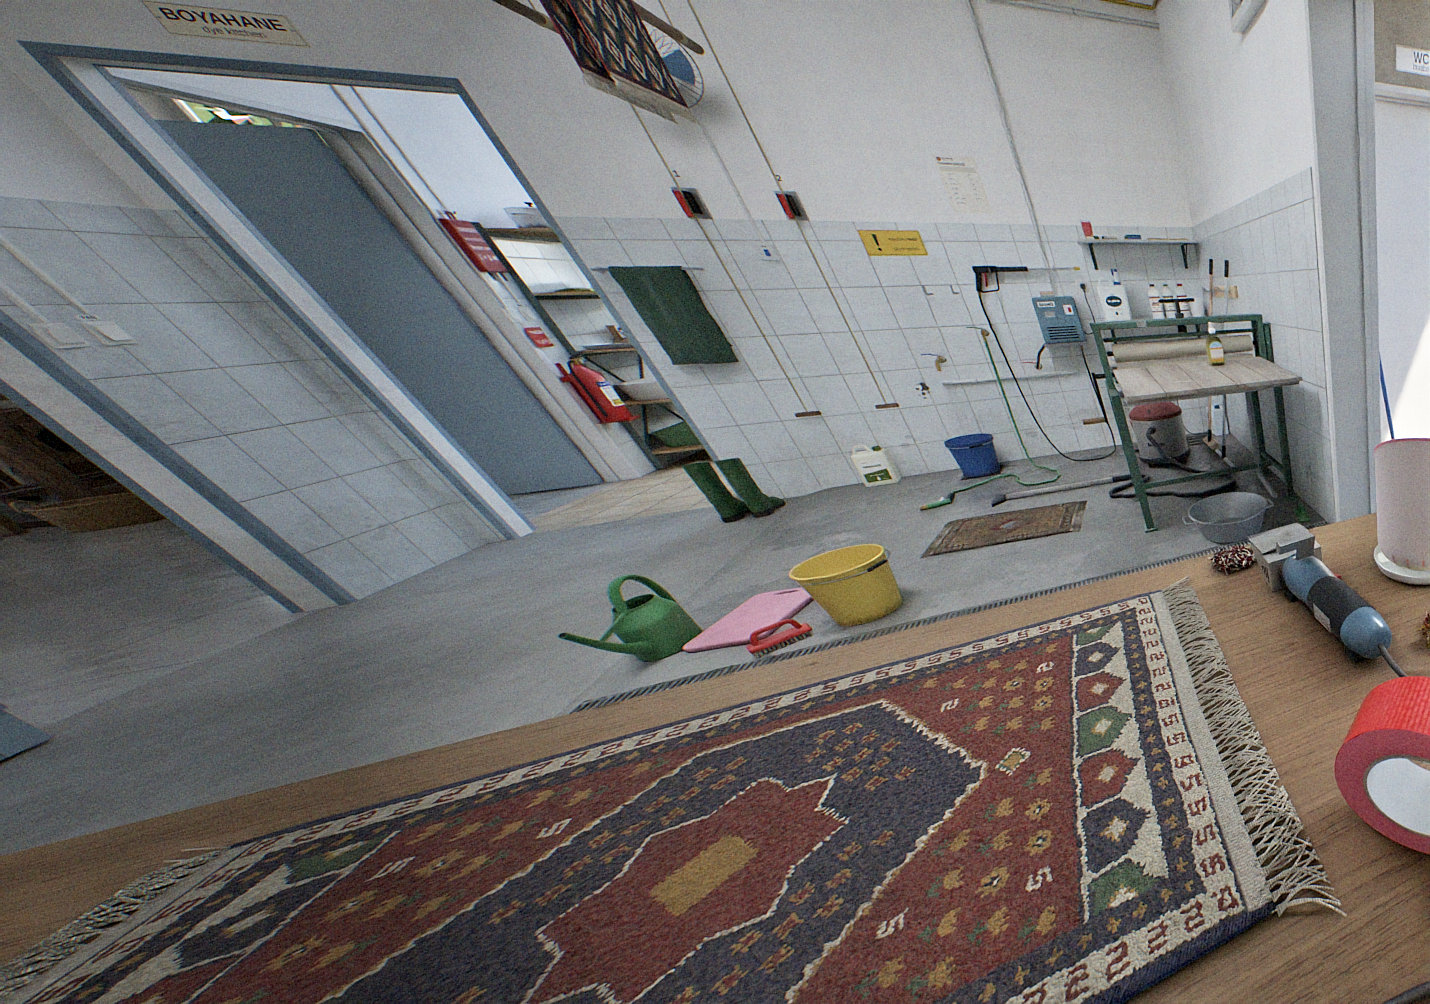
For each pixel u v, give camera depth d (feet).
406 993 0.985
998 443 12.388
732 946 1.042
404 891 1.158
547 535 9.542
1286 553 2.189
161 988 1.004
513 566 8.441
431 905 1.130
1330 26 5.699
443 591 7.757
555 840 1.259
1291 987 0.982
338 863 1.221
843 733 1.542
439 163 10.231
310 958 1.043
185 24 6.431
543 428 11.410
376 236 9.574
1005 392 12.036
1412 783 1.269
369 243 9.572
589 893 1.143
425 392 10.528
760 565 8.129
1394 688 1.153
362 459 8.033
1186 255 12.381
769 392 10.204
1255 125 7.570
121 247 6.482
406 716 5.392
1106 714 1.582
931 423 11.615
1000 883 1.139
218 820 1.370
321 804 1.406
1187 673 1.753
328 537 7.475
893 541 8.791
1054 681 1.722
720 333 9.446
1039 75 10.184
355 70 7.040
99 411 6.081
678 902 1.121
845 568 6.898
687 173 8.680
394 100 9.785
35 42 6.099
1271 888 1.144
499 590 7.738
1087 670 1.768
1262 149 7.566
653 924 1.083
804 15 8.588
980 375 11.680
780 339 9.966
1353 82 6.032
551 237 11.892
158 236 6.773
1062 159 10.856
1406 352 11.371
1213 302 12.405
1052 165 10.820
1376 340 7.549
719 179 8.862
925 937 1.047
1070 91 10.488
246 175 8.810
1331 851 1.214
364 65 7.057
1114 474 11.592
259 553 6.983
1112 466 12.097
